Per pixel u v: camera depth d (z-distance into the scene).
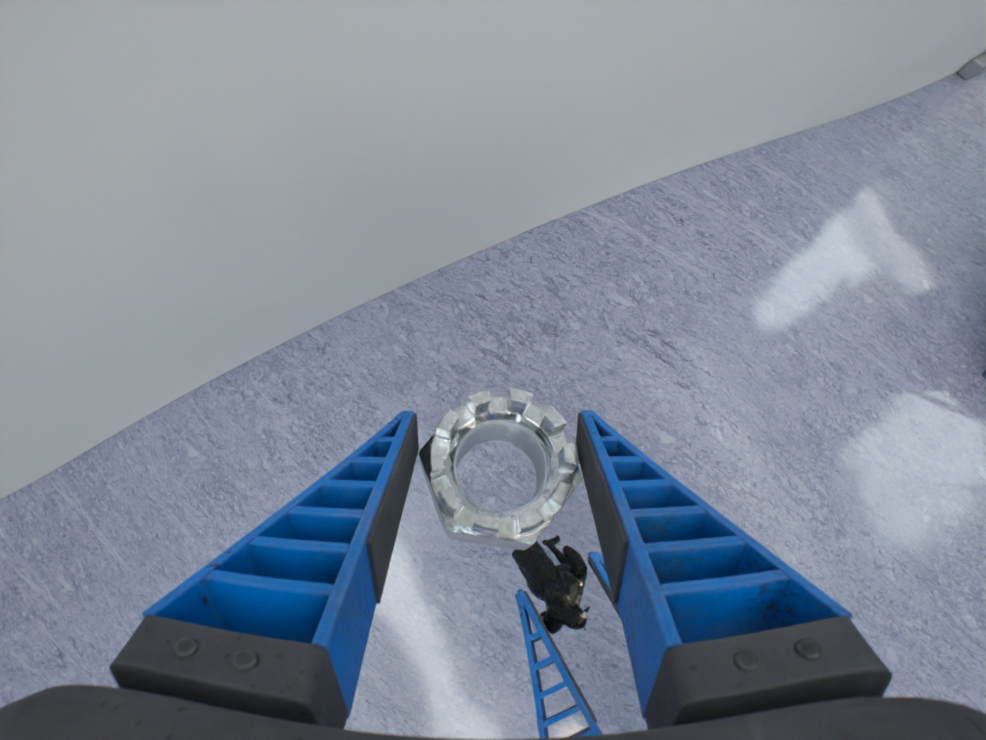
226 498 0.416
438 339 0.451
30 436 0.358
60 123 0.175
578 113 0.350
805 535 0.388
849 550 0.381
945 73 0.533
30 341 0.272
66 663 0.371
